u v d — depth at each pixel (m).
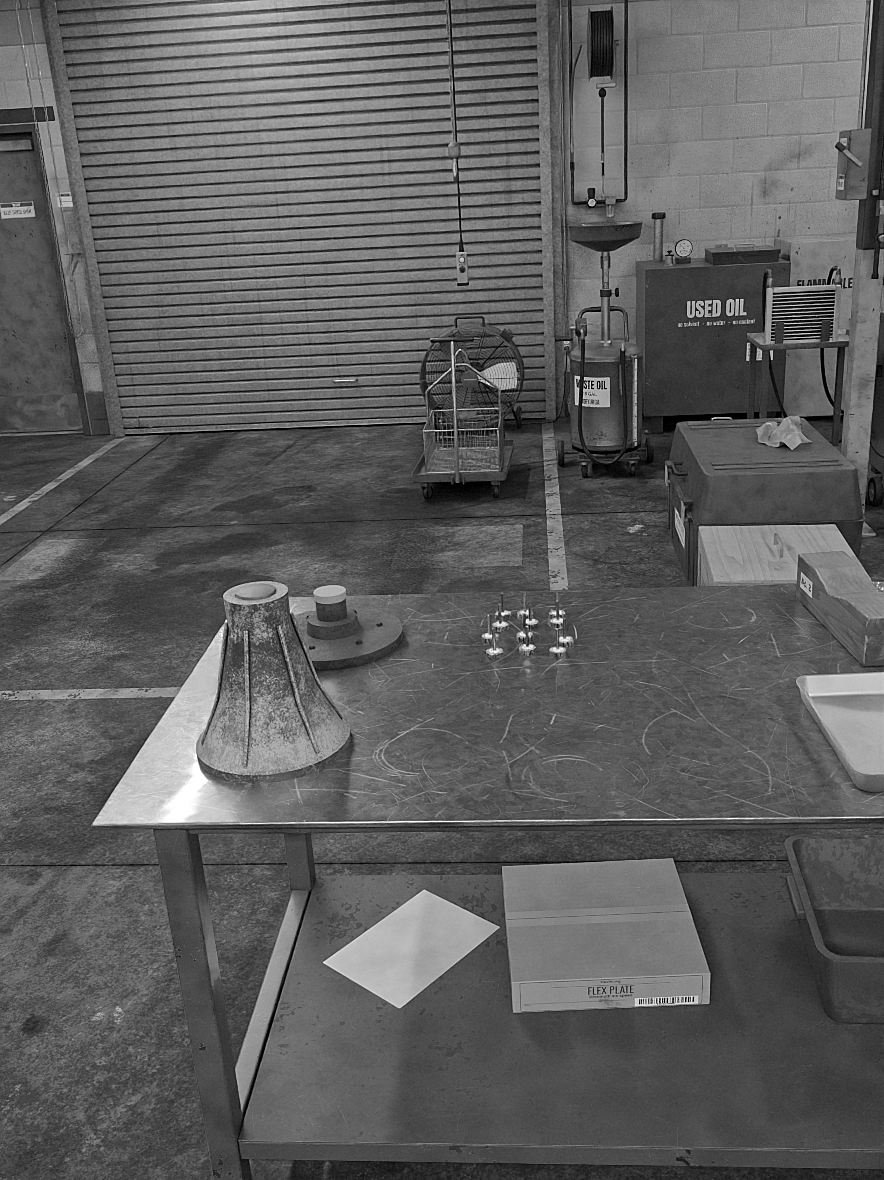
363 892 2.419
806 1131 1.769
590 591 2.254
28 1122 2.157
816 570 2.049
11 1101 2.209
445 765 1.633
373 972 2.175
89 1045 2.341
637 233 5.850
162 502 6.268
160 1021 2.396
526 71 6.966
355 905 2.377
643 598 2.202
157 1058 2.295
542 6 6.812
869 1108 1.805
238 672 1.624
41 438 8.054
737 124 7.042
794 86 6.942
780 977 2.100
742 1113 1.809
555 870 2.337
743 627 2.042
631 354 6.023
